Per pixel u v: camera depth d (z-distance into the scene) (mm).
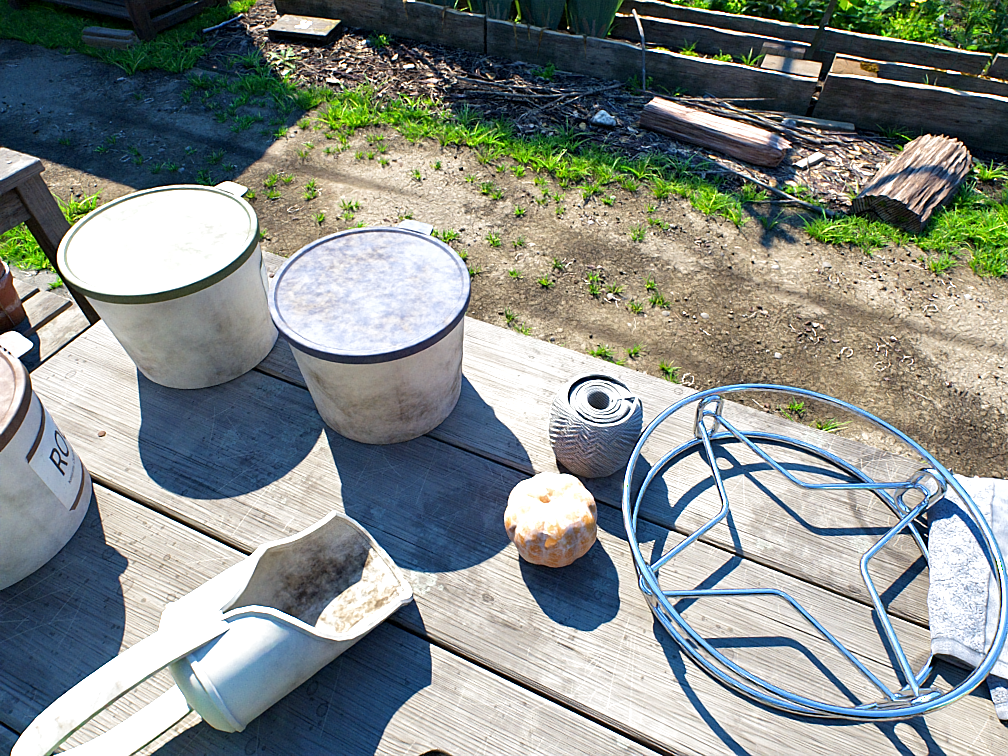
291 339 449
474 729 394
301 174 2285
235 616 357
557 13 2838
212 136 2452
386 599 440
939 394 1628
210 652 347
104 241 522
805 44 2653
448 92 2728
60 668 415
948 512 469
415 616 440
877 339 1758
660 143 2457
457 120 2560
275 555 428
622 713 401
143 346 528
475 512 494
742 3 3103
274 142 2430
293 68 2880
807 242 2048
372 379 465
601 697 407
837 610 447
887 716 354
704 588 456
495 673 427
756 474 522
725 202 2163
